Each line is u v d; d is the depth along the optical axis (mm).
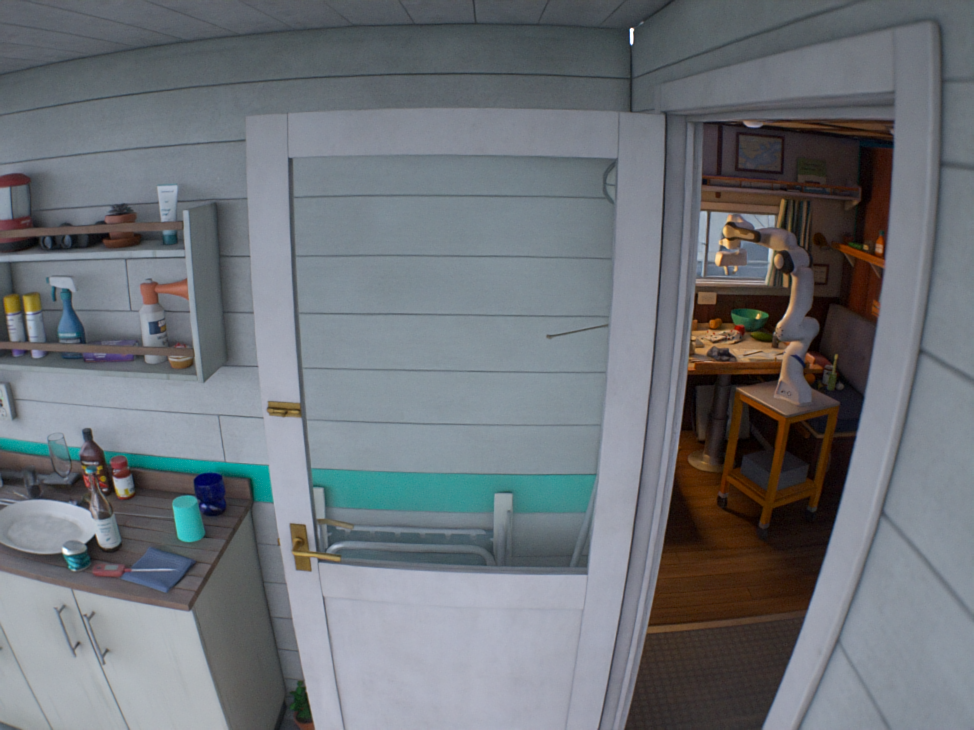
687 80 1008
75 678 1453
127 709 1470
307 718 1857
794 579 2653
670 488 1388
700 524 3181
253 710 1658
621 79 1486
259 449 1756
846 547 504
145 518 1628
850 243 3762
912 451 437
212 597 1472
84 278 1647
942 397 402
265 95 1517
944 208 399
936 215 410
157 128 1541
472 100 1511
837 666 499
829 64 539
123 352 1512
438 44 1479
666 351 1305
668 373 1317
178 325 1673
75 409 1751
